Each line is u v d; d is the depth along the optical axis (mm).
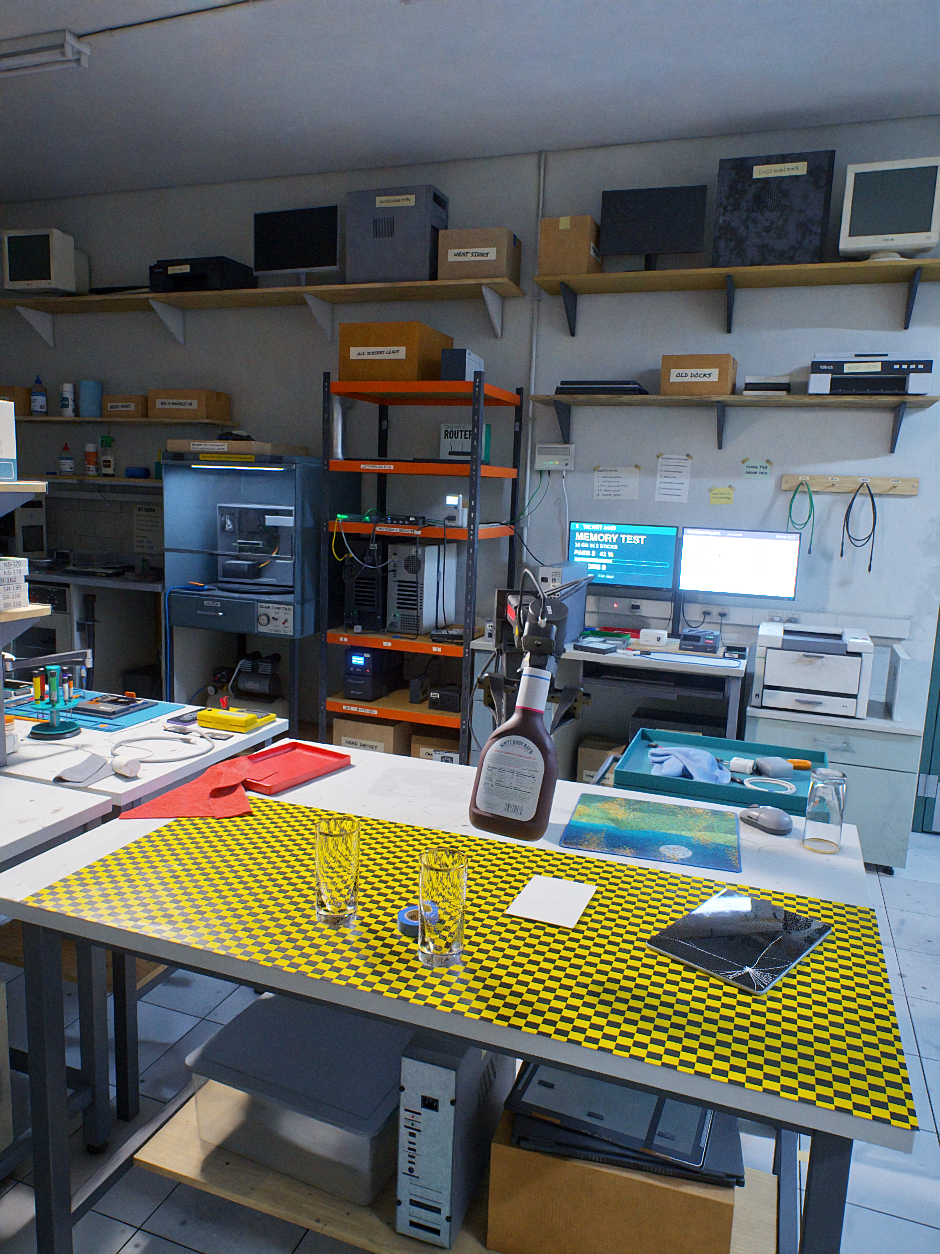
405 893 1367
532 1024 1046
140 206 4776
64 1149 1448
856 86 3253
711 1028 1052
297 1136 1687
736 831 1668
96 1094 1832
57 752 2048
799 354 3757
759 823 1680
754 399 3564
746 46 2994
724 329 3846
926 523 3679
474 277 3918
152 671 5077
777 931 1276
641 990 1126
